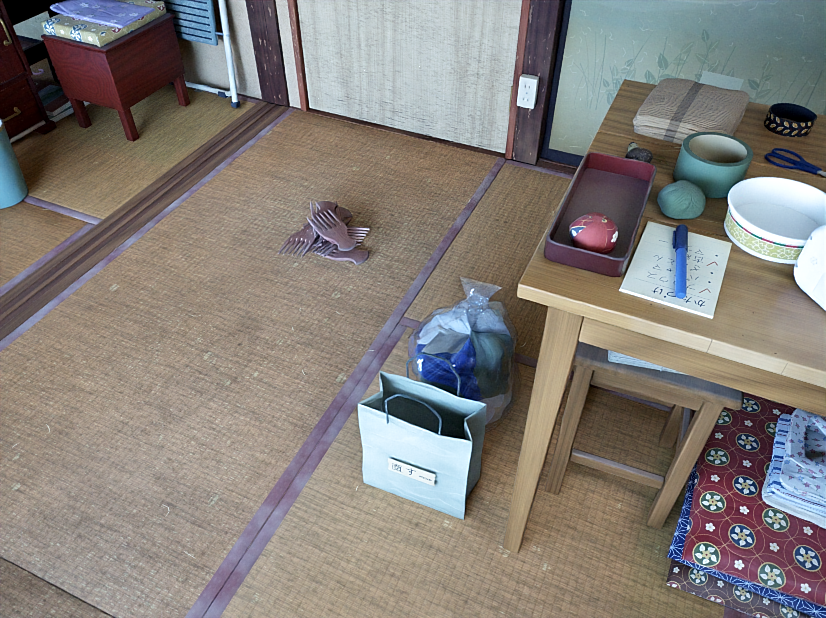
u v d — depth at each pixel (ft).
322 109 8.318
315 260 6.308
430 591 4.075
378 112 7.997
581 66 6.783
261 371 5.321
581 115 7.111
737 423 4.291
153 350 5.482
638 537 4.330
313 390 5.183
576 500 4.519
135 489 4.566
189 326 5.680
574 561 4.214
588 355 3.557
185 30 8.055
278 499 4.510
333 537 4.320
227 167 7.450
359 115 8.141
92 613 3.979
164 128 8.059
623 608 4.008
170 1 7.915
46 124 7.908
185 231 6.618
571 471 4.679
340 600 4.034
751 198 2.985
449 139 7.821
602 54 6.623
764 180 2.935
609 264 2.621
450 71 7.265
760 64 6.106
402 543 4.293
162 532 4.342
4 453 4.774
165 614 3.974
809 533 3.751
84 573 4.152
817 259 2.496
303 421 4.972
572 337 2.856
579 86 6.921
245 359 5.413
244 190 7.131
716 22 6.038
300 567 4.177
